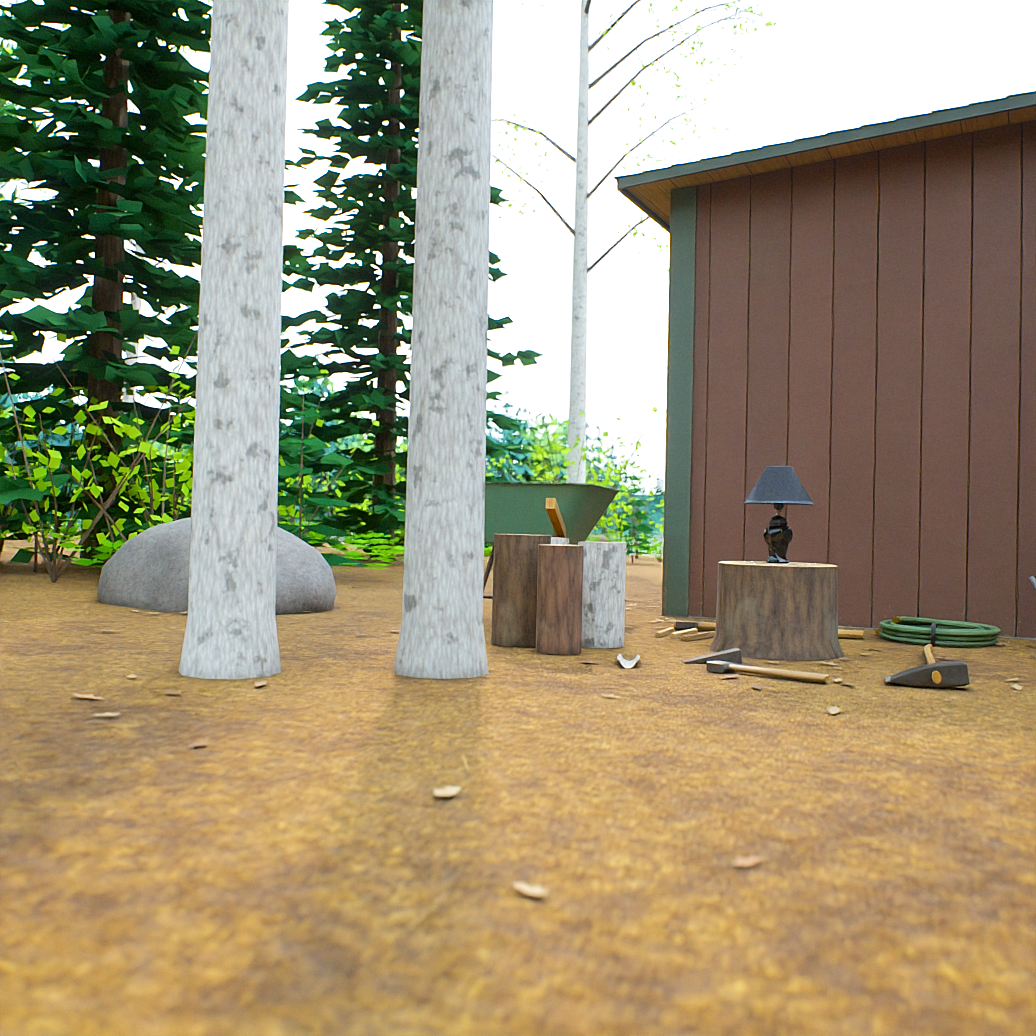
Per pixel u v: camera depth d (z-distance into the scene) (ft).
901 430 14.141
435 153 8.909
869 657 10.930
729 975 3.014
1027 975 3.043
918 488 14.017
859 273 14.459
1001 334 13.568
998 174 13.626
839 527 14.508
